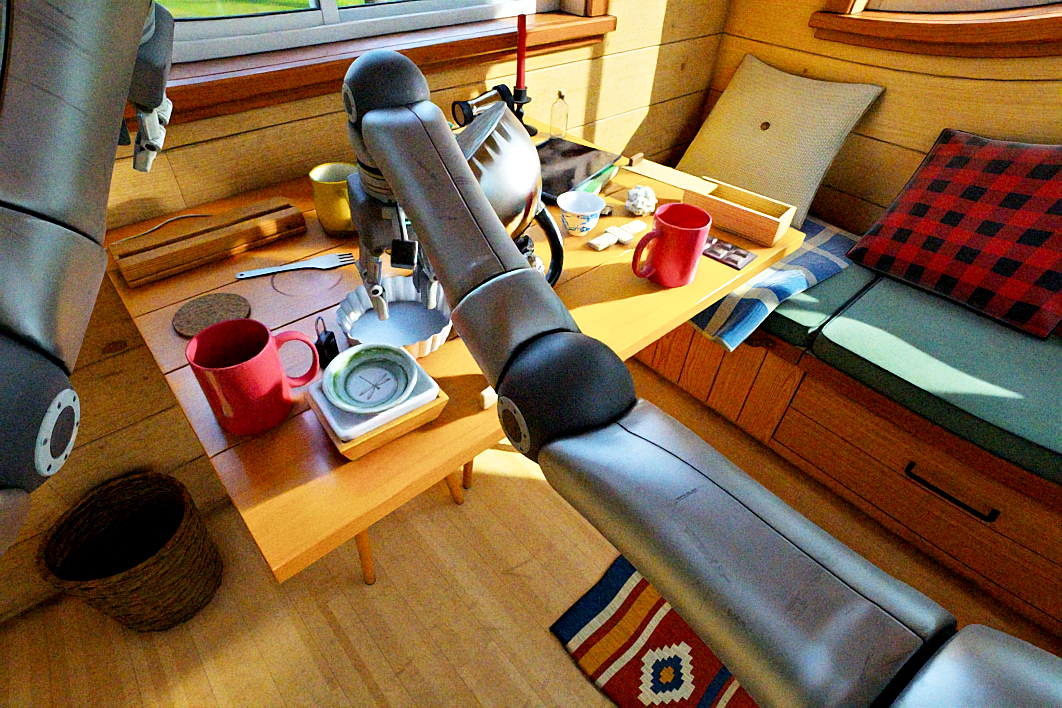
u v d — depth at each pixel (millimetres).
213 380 530
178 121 869
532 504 1400
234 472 551
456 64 1145
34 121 271
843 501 1439
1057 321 1200
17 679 1095
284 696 1058
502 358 374
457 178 423
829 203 1691
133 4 318
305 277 810
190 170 931
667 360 1638
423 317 745
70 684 1080
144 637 1131
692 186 984
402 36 1106
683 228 761
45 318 257
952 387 1098
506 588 1236
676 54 1622
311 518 516
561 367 345
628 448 315
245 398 552
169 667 1091
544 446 344
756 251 912
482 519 1364
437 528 1341
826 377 1247
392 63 445
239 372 531
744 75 1655
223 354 595
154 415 1122
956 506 1165
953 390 1093
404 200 434
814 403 1322
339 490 540
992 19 1293
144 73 412
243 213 874
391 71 443
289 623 1161
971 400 1073
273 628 1152
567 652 1139
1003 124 1337
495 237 410
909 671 207
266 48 985
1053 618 1149
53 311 259
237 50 957
